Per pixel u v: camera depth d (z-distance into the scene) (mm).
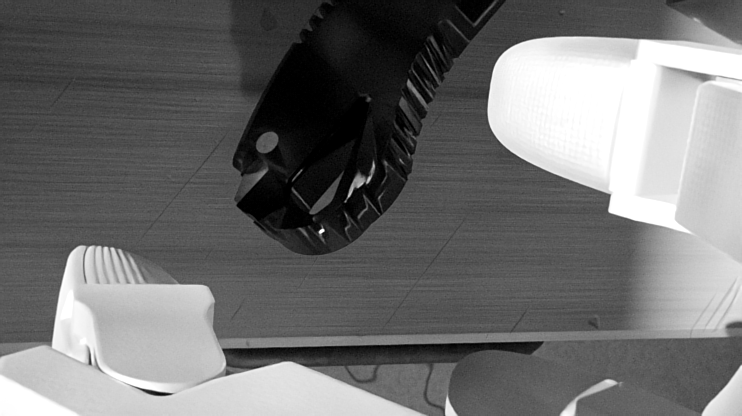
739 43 294
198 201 254
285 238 228
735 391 65
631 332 290
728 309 298
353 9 246
